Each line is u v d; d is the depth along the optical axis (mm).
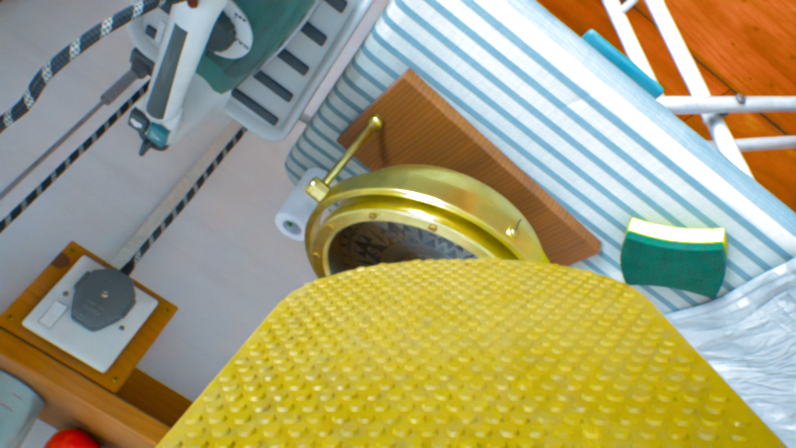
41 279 648
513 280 186
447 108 616
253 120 766
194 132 988
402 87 608
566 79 555
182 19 482
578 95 562
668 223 626
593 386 119
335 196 561
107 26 384
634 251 629
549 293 173
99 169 897
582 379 123
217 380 129
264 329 154
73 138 898
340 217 561
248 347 145
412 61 602
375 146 679
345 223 564
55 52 937
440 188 524
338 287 186
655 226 629
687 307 698
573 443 101
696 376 122
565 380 123
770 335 678
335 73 1170
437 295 178
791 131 1458
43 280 649
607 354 134
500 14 535
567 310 162
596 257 695
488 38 555
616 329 147
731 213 591
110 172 902
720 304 670
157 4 404
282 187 1021
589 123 578
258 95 737
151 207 909
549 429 106
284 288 953
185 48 504
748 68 1393
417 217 523
